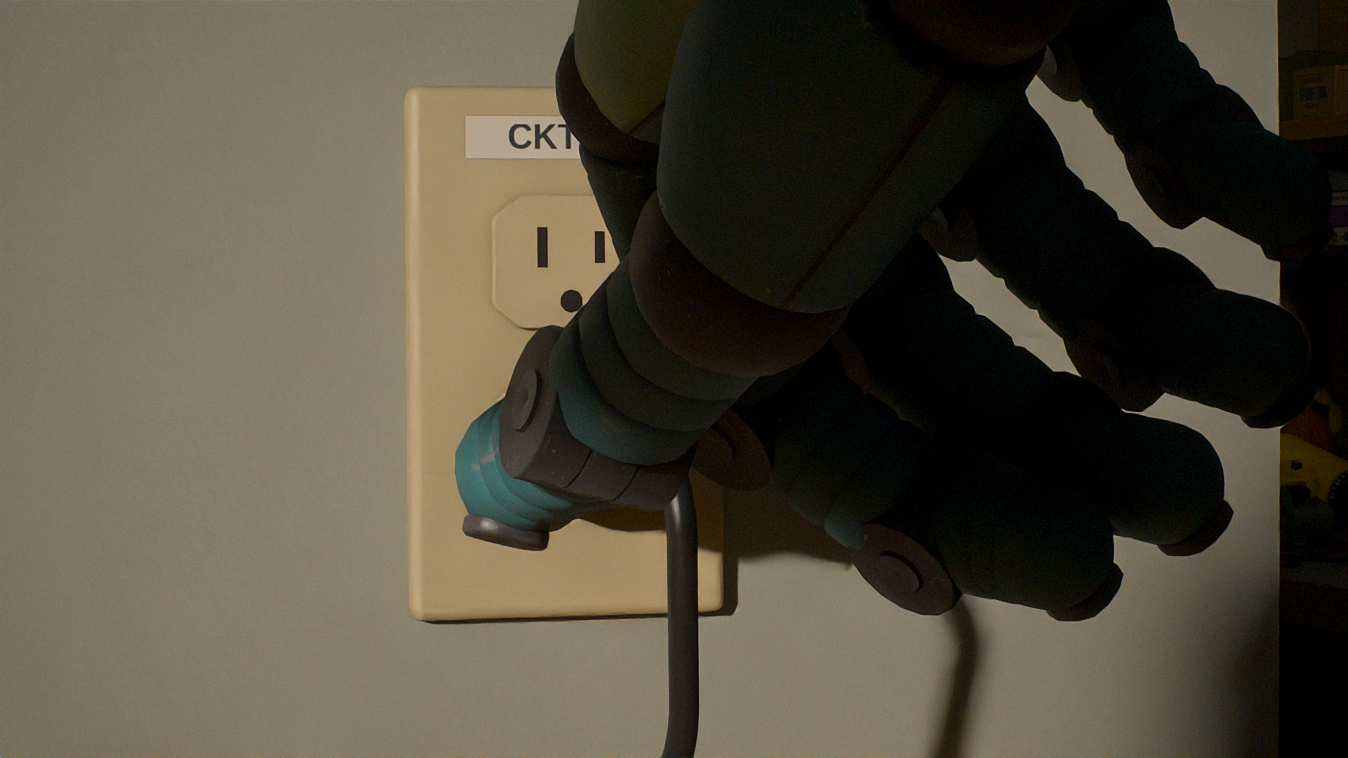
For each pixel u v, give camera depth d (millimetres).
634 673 752
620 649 751
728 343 337
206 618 726
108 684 721
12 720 716
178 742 725
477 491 384
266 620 730
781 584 761
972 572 376
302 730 733
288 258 729
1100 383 401
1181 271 396
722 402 353
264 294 728
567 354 358
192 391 724
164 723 724
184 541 725
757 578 760
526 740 746
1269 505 793
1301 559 2650
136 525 722
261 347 728
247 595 729
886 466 381
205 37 723
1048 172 399
